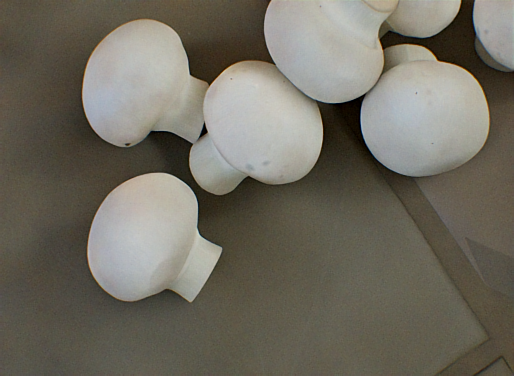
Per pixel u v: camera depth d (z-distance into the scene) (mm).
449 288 411
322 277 410
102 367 403
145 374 403
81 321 406
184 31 427
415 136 387
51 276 409
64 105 421
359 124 423
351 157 419
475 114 390
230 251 412
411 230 414
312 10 379
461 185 417
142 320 407
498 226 414
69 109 421
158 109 388
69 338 405
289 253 412
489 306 411
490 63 423
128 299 383
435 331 407
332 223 414
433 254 413
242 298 409
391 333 407
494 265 413
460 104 386
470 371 407
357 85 384
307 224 414
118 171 416
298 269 411
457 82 387
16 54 424
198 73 424
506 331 410
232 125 383
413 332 407
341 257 412
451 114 385
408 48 407
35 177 416
